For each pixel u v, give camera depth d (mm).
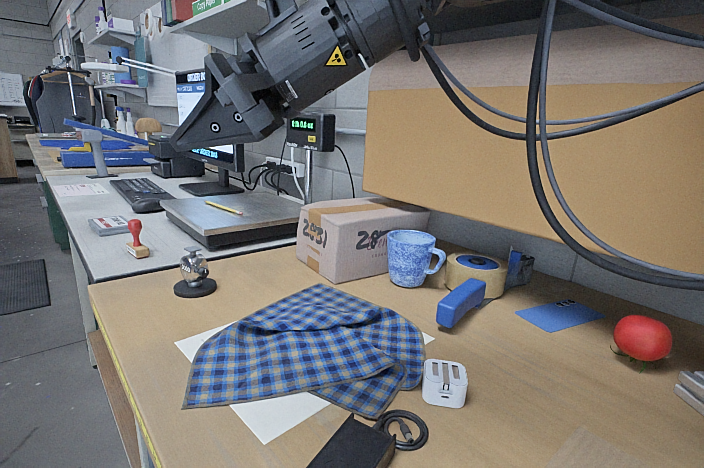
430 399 410
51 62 7440
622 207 474
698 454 369
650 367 502
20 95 7268
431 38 913
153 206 1089
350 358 479
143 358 462
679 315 659
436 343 529
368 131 796
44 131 3881
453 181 656
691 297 643
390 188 772
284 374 443
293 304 609
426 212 776
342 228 674
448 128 647
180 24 1536
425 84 669
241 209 969
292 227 942
